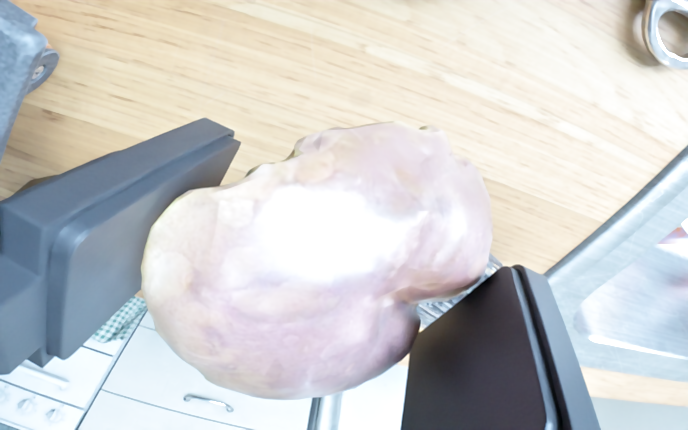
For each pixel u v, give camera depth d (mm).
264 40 134
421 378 65
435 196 55
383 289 51
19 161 179
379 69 138
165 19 130
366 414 1156
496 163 159
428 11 123
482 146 155
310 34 131
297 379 51
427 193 54
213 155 54
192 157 51
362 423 1124
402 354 66
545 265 196
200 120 59
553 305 57
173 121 158
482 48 129
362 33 130
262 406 1105
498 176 163
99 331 1035
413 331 69
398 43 131
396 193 51
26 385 862
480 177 67
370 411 1170
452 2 120
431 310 159
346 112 150
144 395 999
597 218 173
